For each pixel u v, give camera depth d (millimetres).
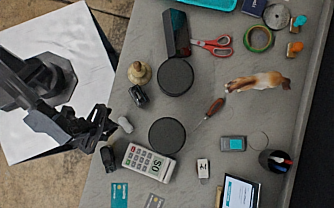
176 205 988
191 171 996
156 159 967
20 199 1867
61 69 1118
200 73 1019
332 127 814
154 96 1012
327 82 901
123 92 1012
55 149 1503
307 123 957
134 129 1004
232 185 935
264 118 1009
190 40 1020
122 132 1002
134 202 987
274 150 917
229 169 997
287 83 928
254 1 1020
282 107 1012
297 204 893
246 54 1024
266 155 929
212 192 991
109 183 991
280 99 1014
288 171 966
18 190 1870
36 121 732
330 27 974
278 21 1022
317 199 799
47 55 1121
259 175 996
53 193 1871
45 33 1136
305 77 1020
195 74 1018
